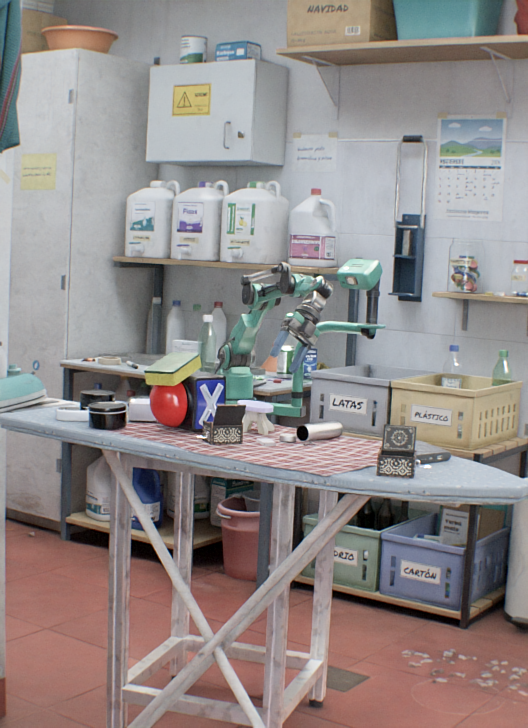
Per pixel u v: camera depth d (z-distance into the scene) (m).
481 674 3.298
